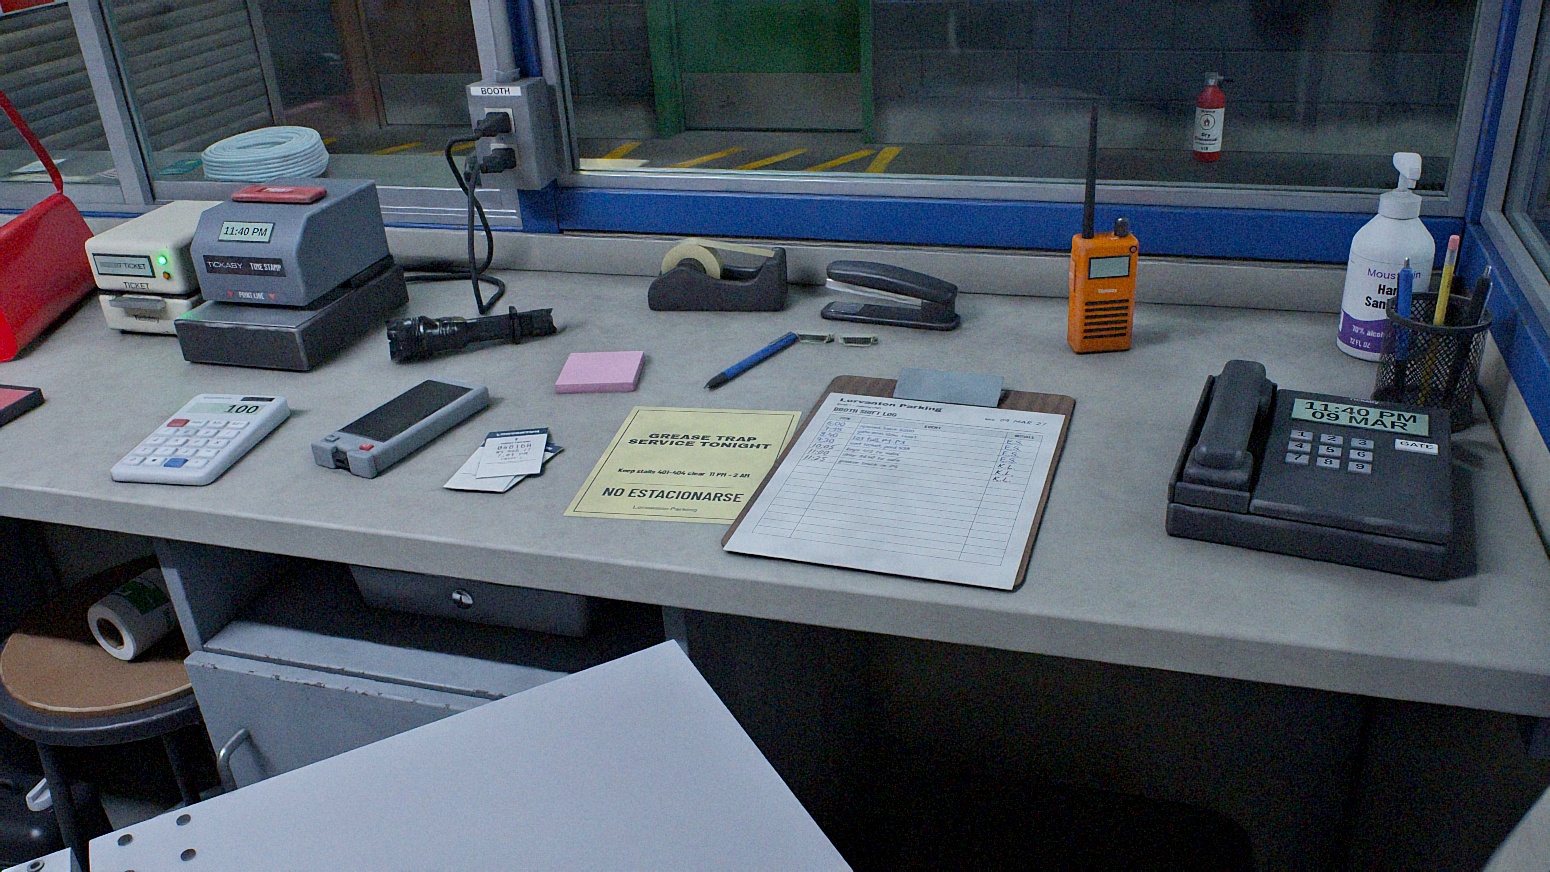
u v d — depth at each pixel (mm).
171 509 1062
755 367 1245
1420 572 857
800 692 1347
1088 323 1209
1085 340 1218
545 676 1104
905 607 886
